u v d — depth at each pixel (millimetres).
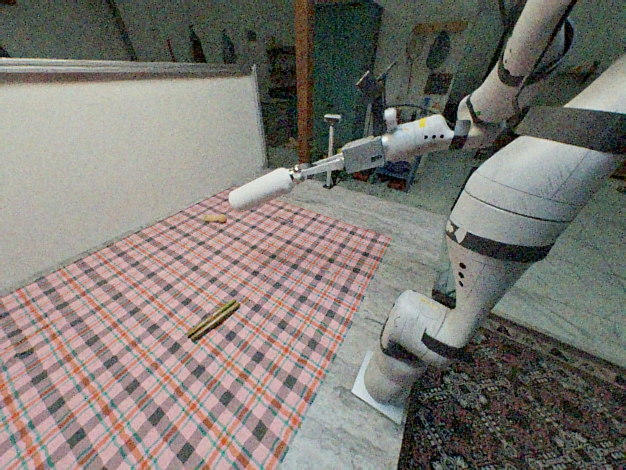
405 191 2890
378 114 446
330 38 2379
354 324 663
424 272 836
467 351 1274
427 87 2488
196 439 454
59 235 817
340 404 506
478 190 213
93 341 609
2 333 623
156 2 2592
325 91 2705
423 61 2400
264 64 4165
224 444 449
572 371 1201
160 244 937
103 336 620
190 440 453
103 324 649
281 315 681
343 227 1059
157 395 513
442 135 416
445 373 1181
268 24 3945
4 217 695
